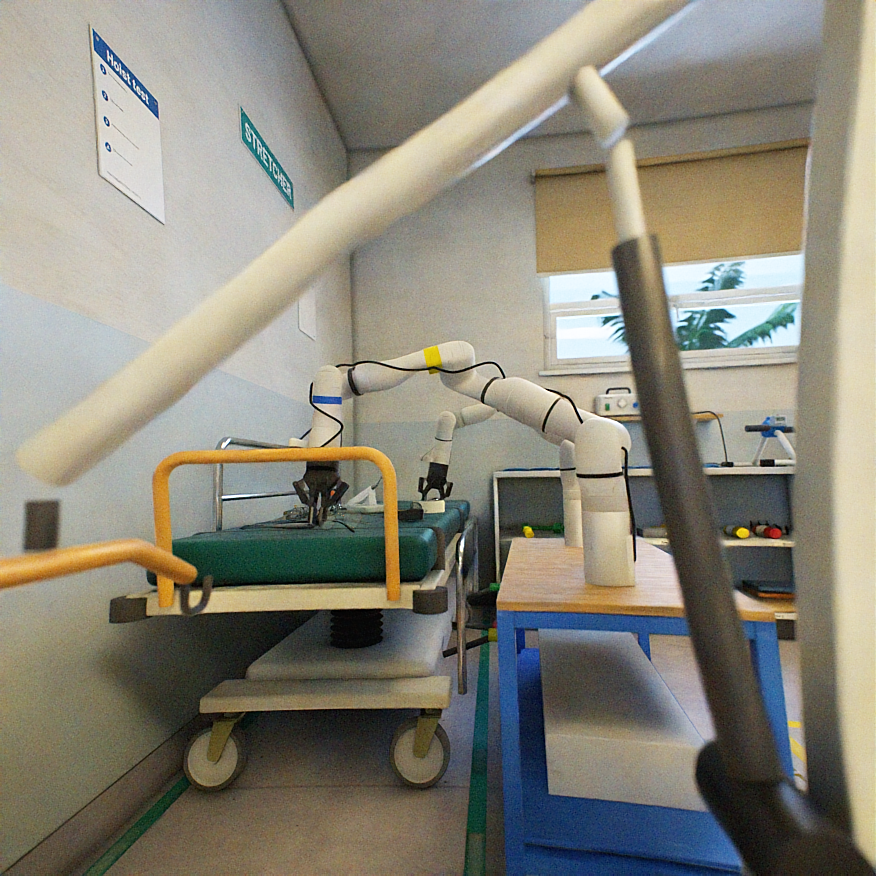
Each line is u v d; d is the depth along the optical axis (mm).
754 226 3136
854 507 452
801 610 494
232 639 1777
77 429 514
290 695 1352
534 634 2590
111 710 1261
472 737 1603
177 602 1097
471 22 2541
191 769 1405
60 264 1146
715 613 464
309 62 2749
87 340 1200
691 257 3153
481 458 3224
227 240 1818
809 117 3193
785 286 3197
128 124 1376
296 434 2343
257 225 2051
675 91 3019
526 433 3212
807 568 486
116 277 1297
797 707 1849
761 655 893
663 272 491
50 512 530
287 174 2382
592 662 1449
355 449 1036
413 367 1312
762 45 2778
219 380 1718
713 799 482
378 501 2998
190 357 514
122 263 1319
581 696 1233
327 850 1168
